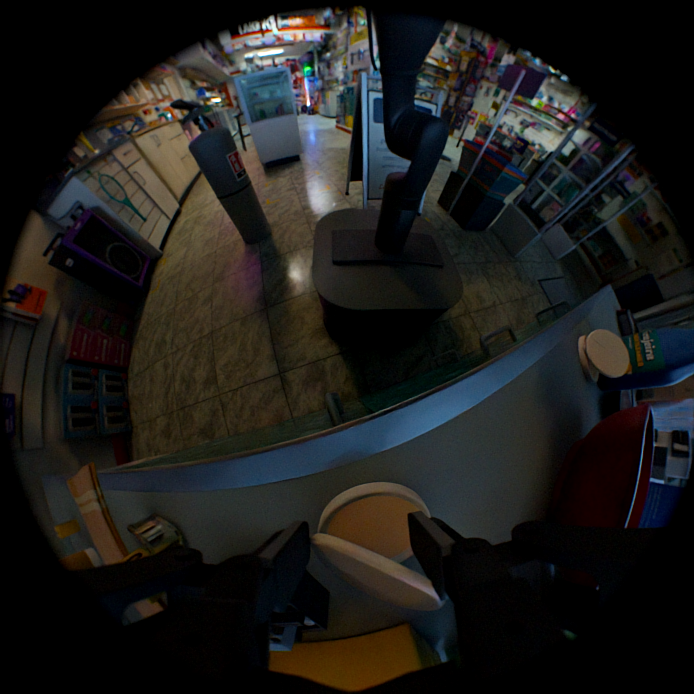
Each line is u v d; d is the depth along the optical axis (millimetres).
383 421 90
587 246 1350
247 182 451
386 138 144
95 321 344
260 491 77
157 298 675
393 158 512
